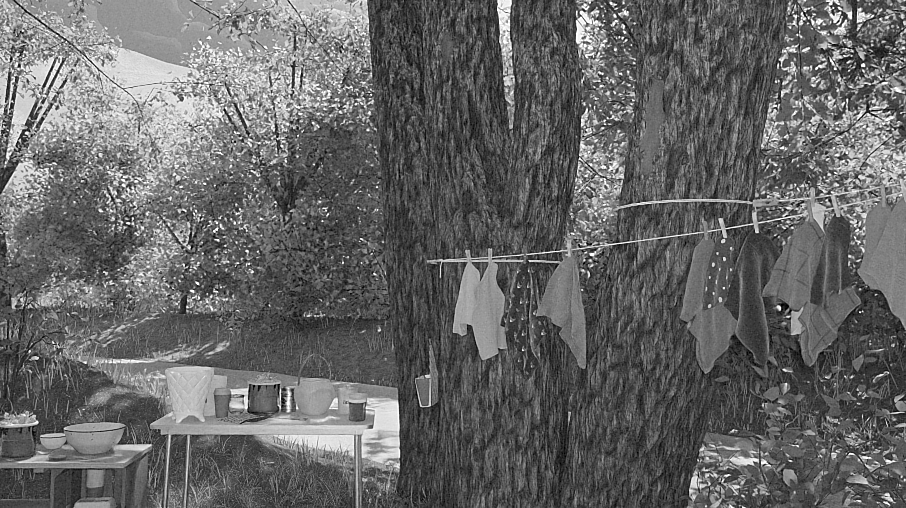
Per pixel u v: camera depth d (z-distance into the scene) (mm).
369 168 14449
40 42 18764
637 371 3125
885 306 8039
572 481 3312
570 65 3641
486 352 3308
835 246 2520
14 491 4129
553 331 3497
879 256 2442
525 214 3532
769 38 2919
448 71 3922
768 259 2693
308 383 3547
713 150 2969
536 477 3392
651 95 3120
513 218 3544
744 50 2905
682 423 3198
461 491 3431
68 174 18394
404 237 4836
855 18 5022
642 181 3101
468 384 3462
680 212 3001
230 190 14290
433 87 3980
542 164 3531
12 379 4581
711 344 2805
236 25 8184
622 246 3189
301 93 14129
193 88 12690
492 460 3410
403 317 4744
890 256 2426
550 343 3488
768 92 3009
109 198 18809
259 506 4161
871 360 3116
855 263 8310
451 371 3531
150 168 18914
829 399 2952
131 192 17140
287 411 3625
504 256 3335
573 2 3766
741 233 3068
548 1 3678
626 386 3148
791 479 2988
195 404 3321
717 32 2917
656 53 3059
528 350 3297
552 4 3666
